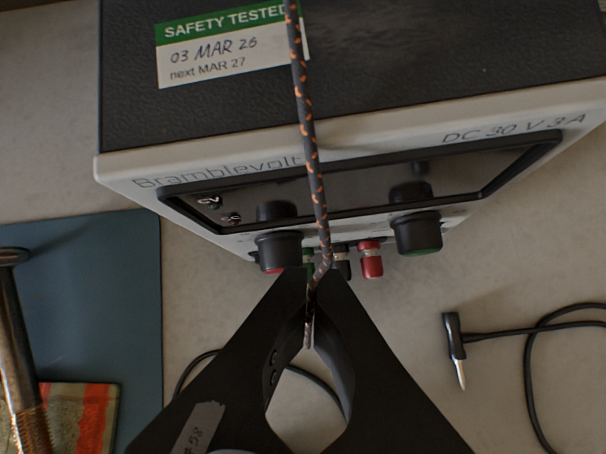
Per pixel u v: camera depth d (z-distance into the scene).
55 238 0.271
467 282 0.241
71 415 0.239
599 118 0.089
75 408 0.240
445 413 0.226
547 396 0.223
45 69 0.306
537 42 0.088
